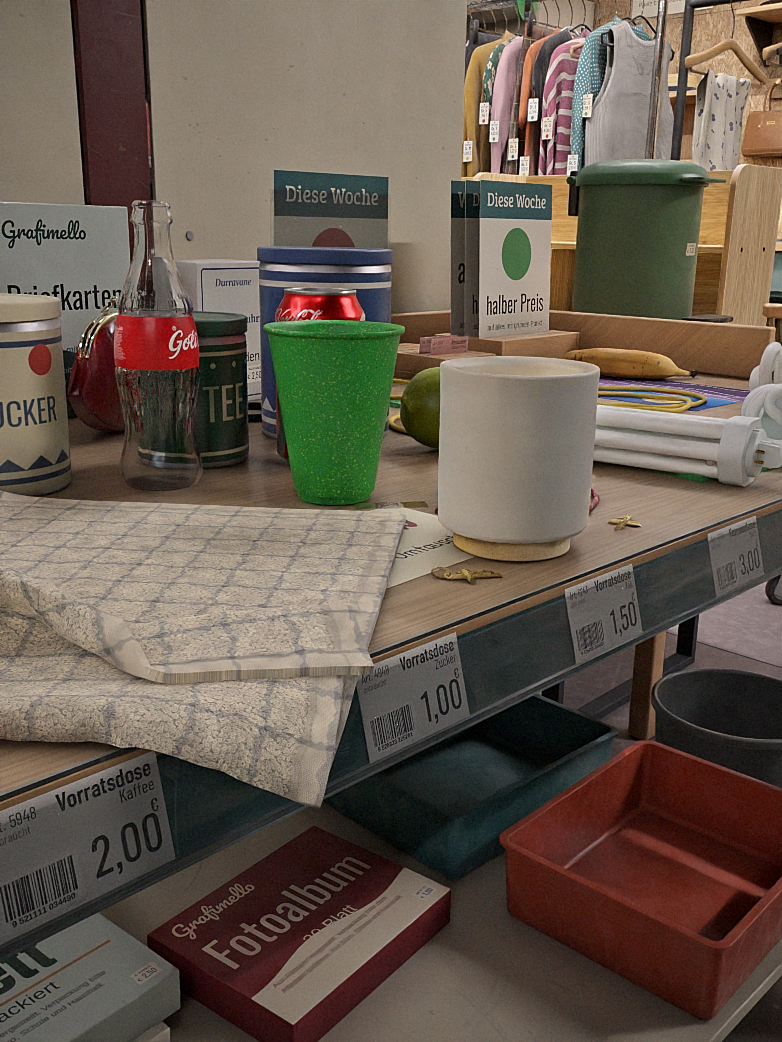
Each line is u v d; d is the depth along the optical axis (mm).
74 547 528
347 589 473
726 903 1126
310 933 1008
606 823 1246
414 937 1035
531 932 1078
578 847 1203
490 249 1243
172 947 986
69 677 367
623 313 1436
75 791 322
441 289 1421
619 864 1189
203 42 1085
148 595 460
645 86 2936
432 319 1338
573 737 1372
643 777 1298
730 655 2349
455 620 449
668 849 1220
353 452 617
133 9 1023
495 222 1242
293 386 605
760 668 2283
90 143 1018
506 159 3047
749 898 1135
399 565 520
